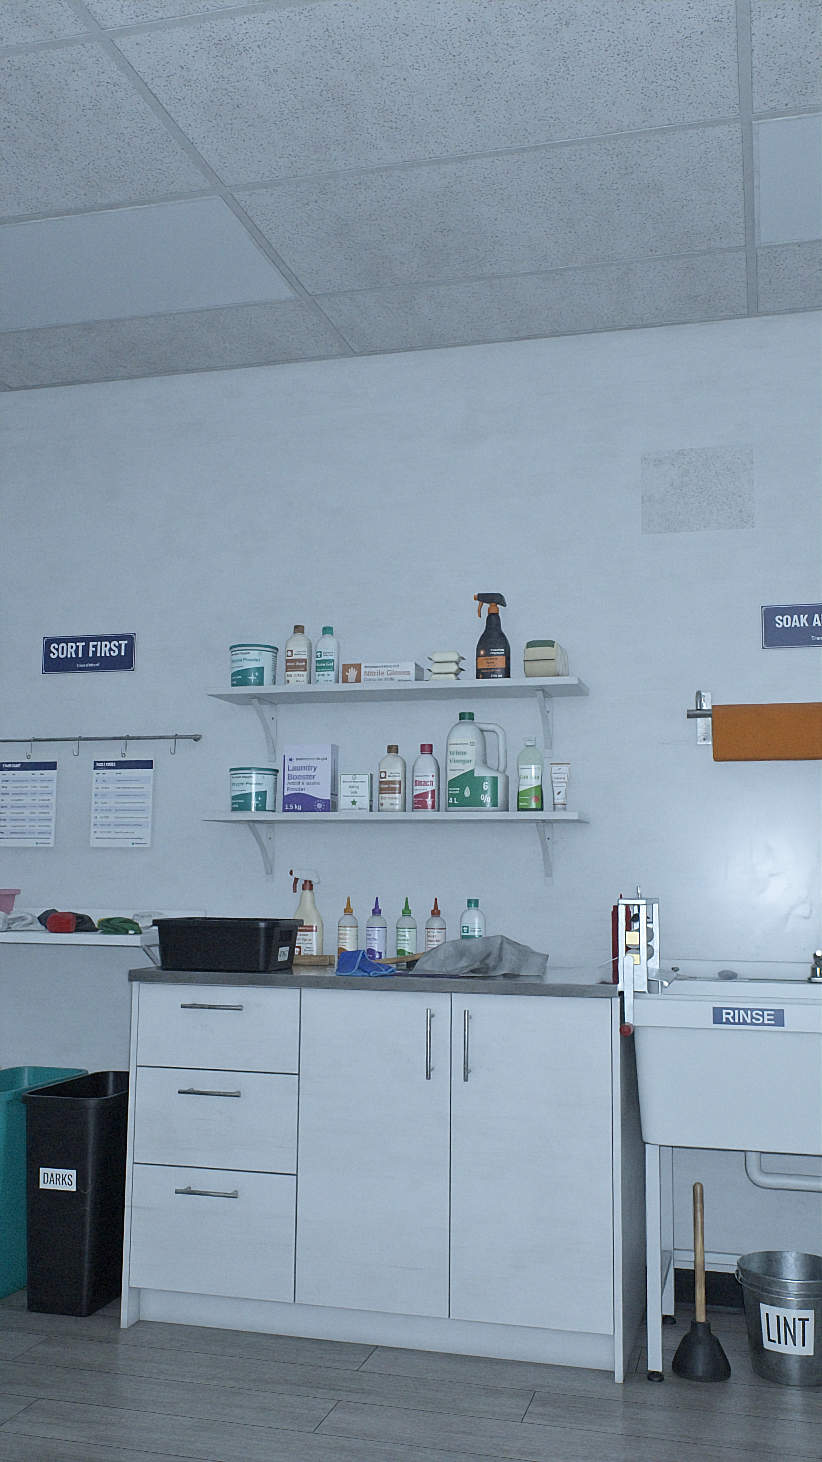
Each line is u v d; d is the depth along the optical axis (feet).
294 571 13.448
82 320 12.725
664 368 12.673
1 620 14.296
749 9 8.111
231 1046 10.964
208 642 13.610
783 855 11.852
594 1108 10.126
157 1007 11.180
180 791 13.495
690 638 12.302
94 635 13.949
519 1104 10.280
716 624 12.254
